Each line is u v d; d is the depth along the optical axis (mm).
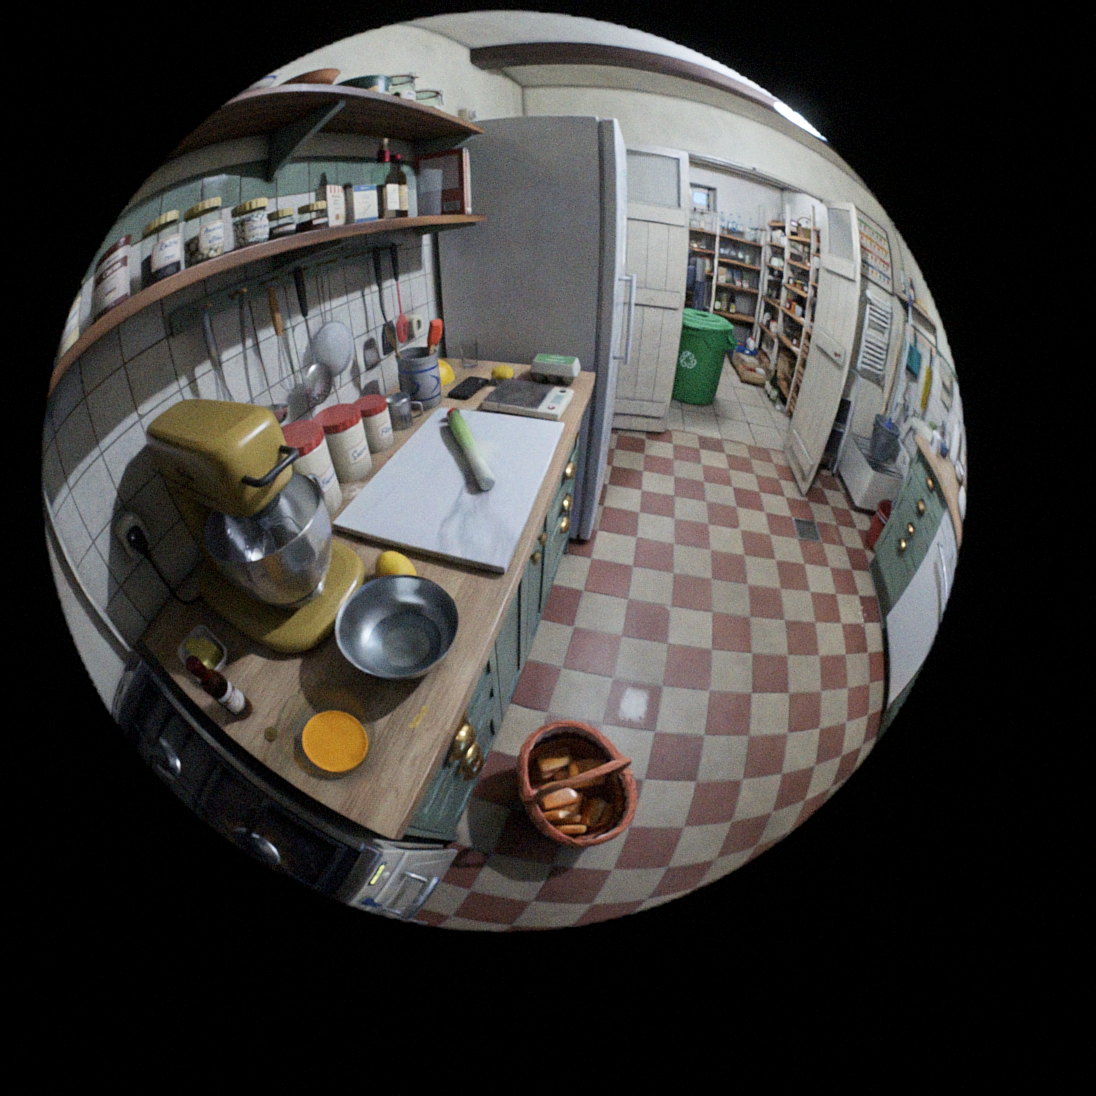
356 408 849
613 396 1874
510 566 675
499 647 826
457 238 1288
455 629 495
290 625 523
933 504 880
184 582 607
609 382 1437
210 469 378
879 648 1096
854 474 1988
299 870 202
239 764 347
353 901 179
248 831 221
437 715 456
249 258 426
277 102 316
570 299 1303
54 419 230
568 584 1739
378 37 464
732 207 3533
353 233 622
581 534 1892
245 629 513
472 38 800
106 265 193
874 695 881
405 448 950
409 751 409
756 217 3467
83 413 328
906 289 1182
